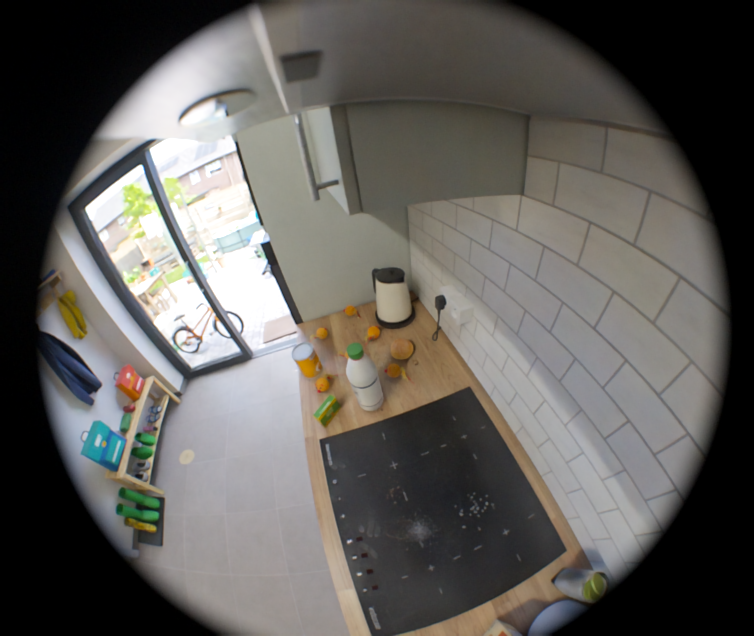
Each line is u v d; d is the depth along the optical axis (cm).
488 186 31.4
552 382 40.2
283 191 69.8
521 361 49.4
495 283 51.6
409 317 98.2
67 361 71.0
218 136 15.7
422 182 28.7
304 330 104.1
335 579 35.0
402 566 36.6
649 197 13.3
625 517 19.5
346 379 81.3
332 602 71.0
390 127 22.6
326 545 41.9
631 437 21.5
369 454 59.9
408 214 89.4
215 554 85.0
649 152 10.6
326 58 6.5
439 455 57.2
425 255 87.2
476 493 47.7
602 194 19.6
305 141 23.9
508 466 51.0
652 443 17.4
